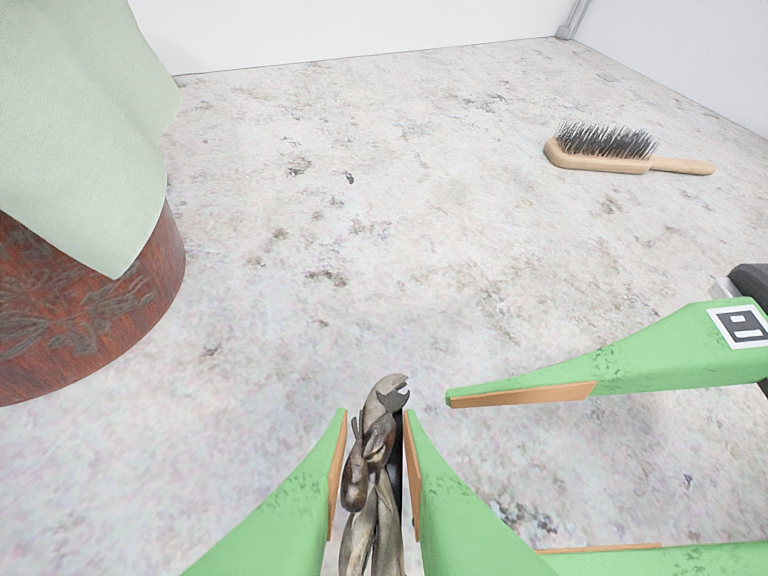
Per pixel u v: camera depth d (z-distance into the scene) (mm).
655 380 150
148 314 214
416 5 518
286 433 200
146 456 183
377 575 128
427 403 224
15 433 180
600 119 527
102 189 113
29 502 165
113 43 133
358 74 485
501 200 366
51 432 182
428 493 99
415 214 331
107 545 160
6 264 139
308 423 205
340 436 135
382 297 268
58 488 170
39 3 109
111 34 132
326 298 259
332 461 116
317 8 444
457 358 247
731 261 368
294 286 261
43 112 102
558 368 153
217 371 215
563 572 116
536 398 158
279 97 416
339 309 255
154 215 127
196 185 306
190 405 201
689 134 548
